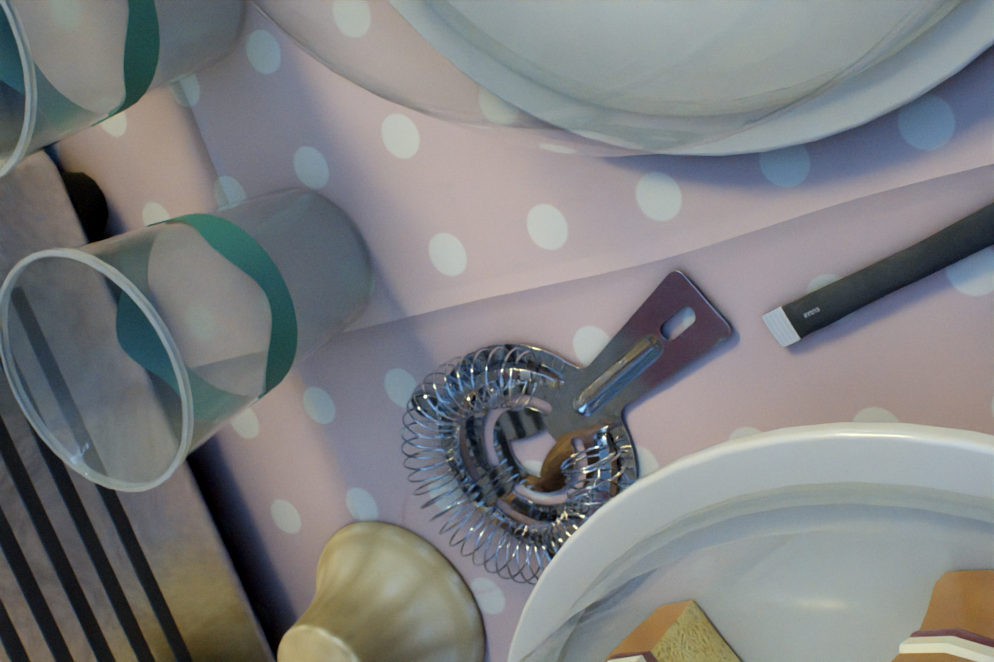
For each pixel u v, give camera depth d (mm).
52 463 573
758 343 481
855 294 449
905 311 450
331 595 589
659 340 497
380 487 599
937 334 447
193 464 656
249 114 562
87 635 572
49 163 599
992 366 441
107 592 582
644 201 484
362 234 555
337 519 620
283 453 623
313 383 597
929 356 451
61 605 566
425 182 529
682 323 494
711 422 502
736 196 466
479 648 598
